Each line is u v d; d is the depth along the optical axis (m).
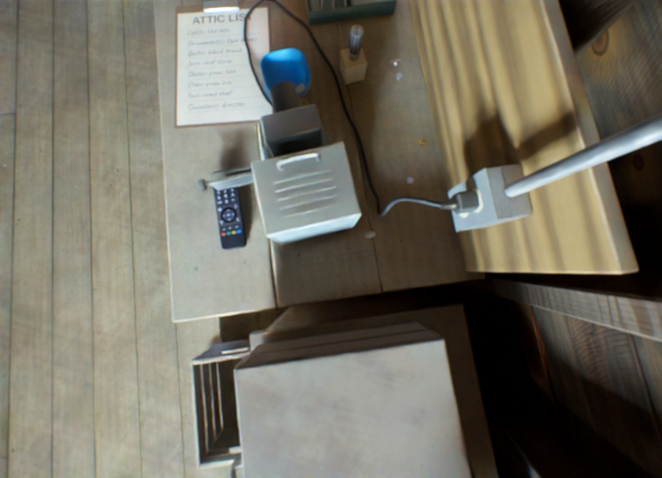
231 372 1.261
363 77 0.610
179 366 1.278
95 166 1.422
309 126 0.460
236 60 0.624
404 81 0.616
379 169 0.588
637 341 0.446
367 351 0.434
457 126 0.505
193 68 0.623
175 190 0.587
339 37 0.644
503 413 0.789
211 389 1.178
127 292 1.329
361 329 0.580
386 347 0.435
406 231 0.568
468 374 0.565
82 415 1.253
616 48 0.402
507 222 0.405
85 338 1.301
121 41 1.524
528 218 0.363
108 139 1.443
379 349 0.434
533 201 0.351
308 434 0.418
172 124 0.609
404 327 0.535
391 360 0.431
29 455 1.232
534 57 0.319
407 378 0.427
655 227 0.388
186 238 0.572
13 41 1.533
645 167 0.389
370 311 0.718
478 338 1.242
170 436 1.236
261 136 0.602
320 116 0.607
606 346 0.509
